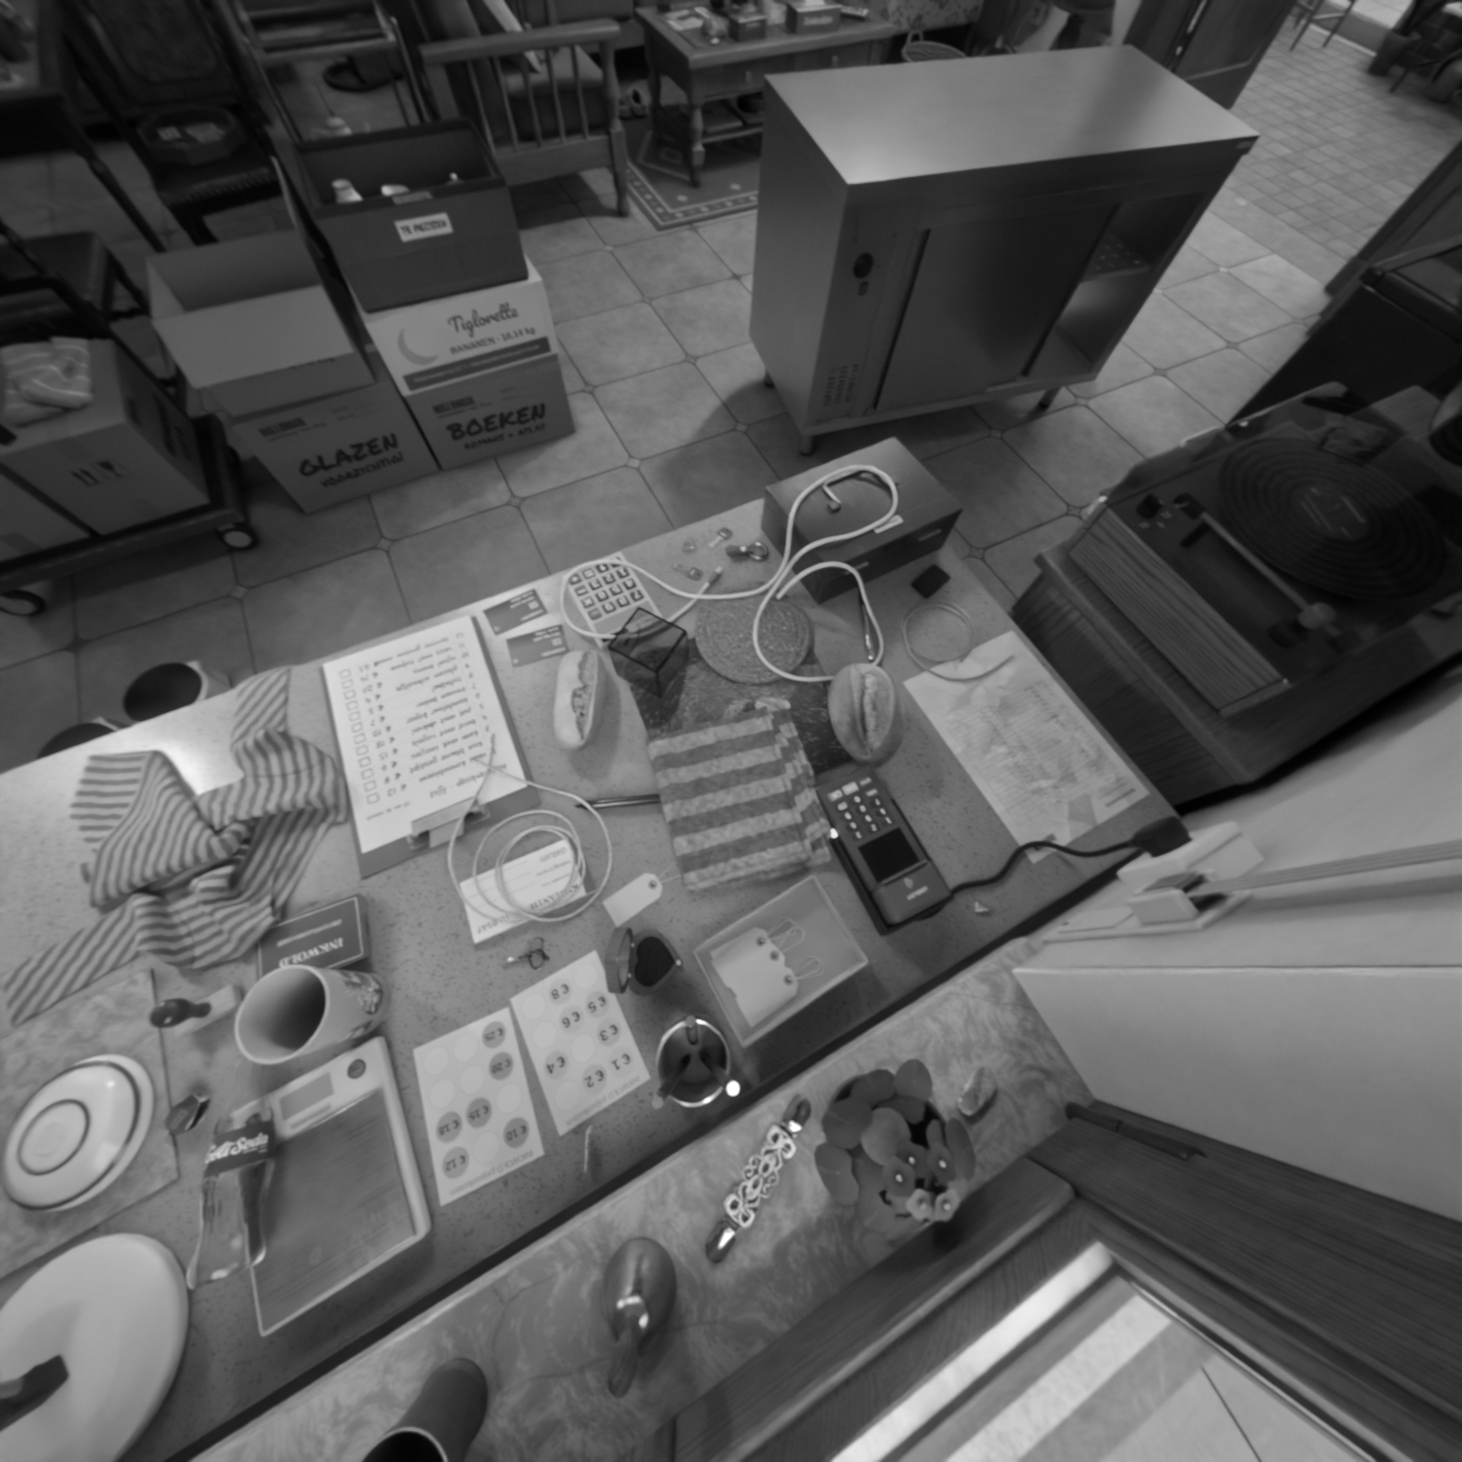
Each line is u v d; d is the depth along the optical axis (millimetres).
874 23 2623
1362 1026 283
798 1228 492
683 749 734
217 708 758
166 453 1538
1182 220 1635
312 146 1447
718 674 804
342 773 723
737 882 681
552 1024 615
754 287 1942
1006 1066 549
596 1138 575
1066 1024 531
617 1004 625
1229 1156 393
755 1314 467
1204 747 778
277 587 1738
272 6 1624
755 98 2768
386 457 1839
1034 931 690
